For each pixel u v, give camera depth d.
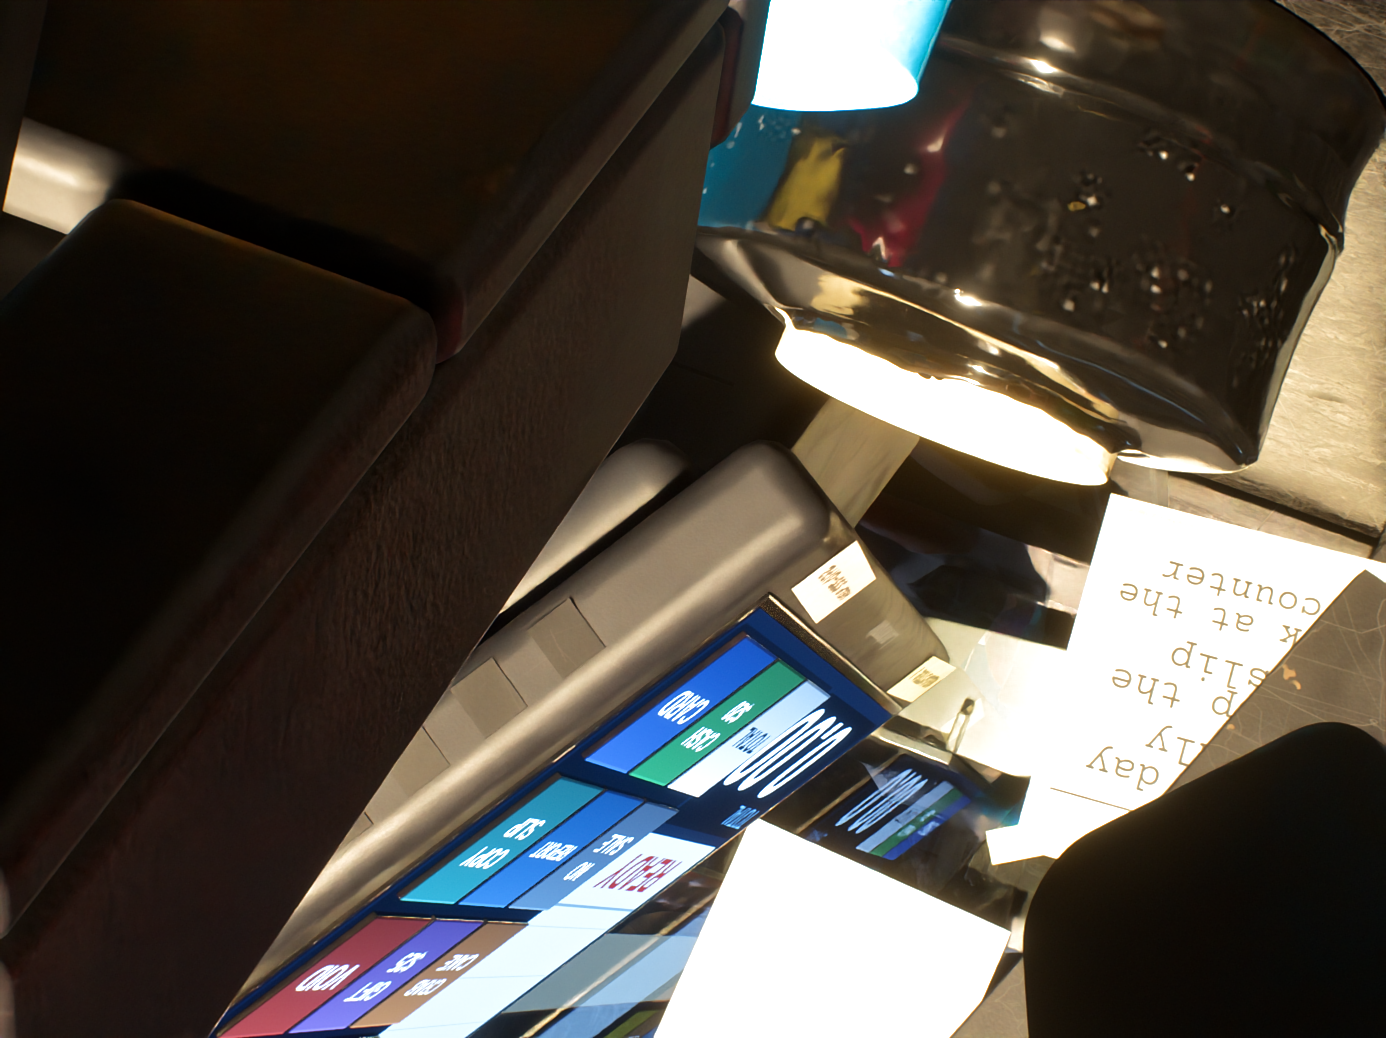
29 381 0.137
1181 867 0.144
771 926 1.070
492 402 0.158
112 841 0.128
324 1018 0.784
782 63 0.371
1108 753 1.060
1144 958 0.143
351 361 0.141
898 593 0.844
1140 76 0.509
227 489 0.134
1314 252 0.537
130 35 0.158
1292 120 0.525
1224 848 0.142
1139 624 1.065
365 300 0.145
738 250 0.534
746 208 0.526
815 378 0.573
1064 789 1.061
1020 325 0.506
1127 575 1.067
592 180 0.162
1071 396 0.529
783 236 0.519
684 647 0.686
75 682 0.124
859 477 0.891
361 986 0.778
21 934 0.123
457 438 0.154
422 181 0.152
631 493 0.701
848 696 0.906
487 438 0.160
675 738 0.762
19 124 0.091
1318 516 1.046
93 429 0.136
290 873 0.154
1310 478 0.976
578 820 0.773
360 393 0.140
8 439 0.134
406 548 0.153
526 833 0.740
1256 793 0.143
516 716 0.680
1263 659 1.056
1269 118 0.521
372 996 0.803
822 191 0.517
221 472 0.135
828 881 1.068
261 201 0.149
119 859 0.129
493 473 0.163
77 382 0.138
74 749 0.122
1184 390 0.519
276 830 0.149
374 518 0.146
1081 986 0.145
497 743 0.680
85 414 0.136
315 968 0.714
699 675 0.708
